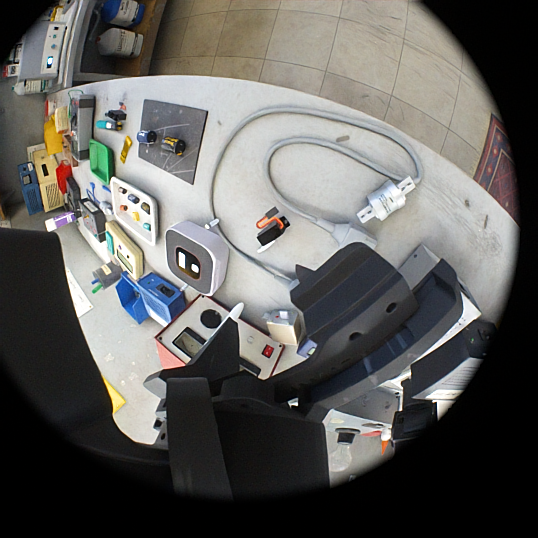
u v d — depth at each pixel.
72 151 0.423
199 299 0.346
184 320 0.300
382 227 0.174
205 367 0.100
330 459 0.236
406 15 0.339
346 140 0.166
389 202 0.141
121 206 0.400
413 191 0.145
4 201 0.608
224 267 0.294
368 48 0.537
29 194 0.590
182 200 0.308
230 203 0.263
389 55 0.500
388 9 0.373
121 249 0.444
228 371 0.107
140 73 0.935
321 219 0.198
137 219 0.389
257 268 0.280
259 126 0.205
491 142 0.333
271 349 0.287
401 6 0.324
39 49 0.310
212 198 0.275
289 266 0.251
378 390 0.239
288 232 0.235
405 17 0.349
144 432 0.265
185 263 0.300
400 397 0.217
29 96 0.570
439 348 0.129
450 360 0.098
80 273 0.619
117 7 0.549
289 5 0.593
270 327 0.270
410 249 0.162
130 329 0.521
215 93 0.214
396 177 0.147
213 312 0.338
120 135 0.341
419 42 0.381
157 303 0.388
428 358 0.139
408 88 0.522
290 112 0.183
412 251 0.161
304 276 0.096
